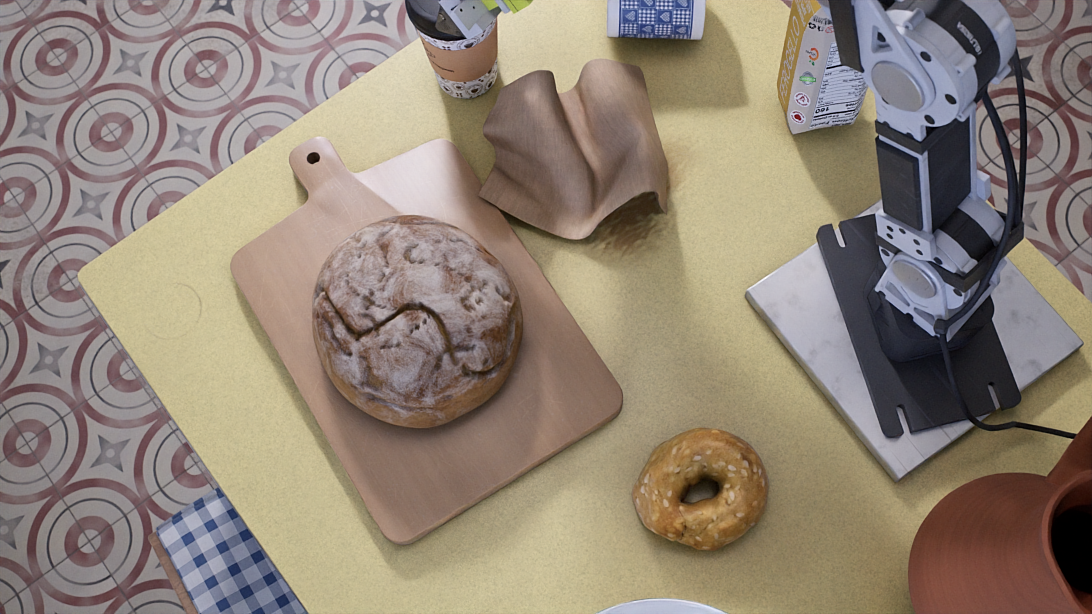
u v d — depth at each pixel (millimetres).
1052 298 1134
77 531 1863
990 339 1095
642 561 1065
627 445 1102
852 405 1089
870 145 1197
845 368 1102
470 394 1053
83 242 2035
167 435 1911
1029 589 824
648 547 1069
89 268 1185
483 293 1053
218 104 2118
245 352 1148
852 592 1048
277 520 1091
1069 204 1987
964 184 929
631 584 1059
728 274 1156
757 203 1181
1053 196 1993
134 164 2085
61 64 2163
